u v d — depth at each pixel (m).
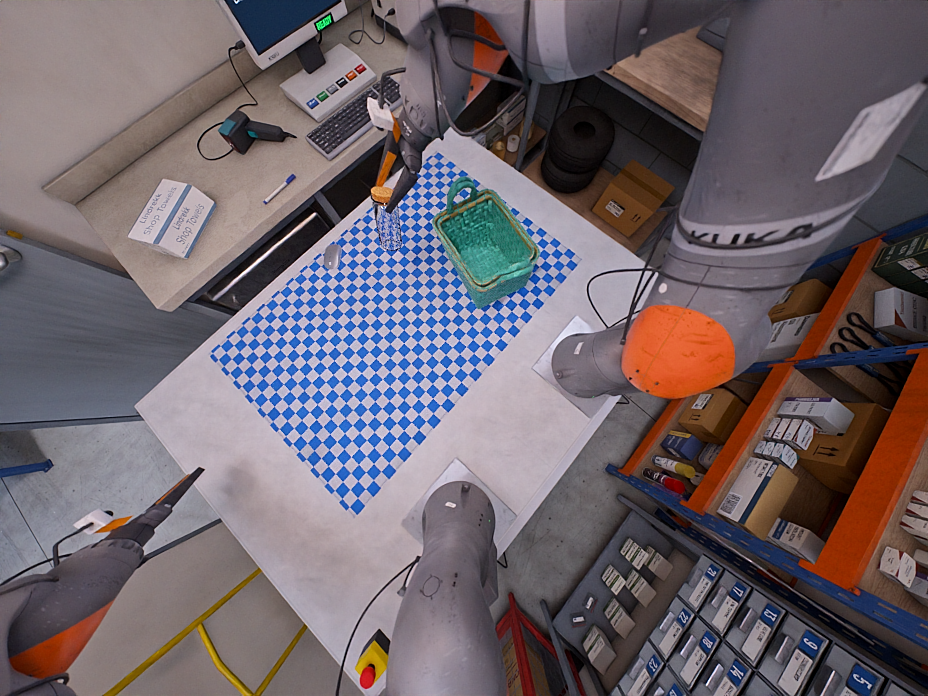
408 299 0.793
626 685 0.760
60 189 0.679
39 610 0.279
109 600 0.342
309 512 0.663
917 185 0.890
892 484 0.535
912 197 0.916
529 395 0.728
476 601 0.306
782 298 1.312
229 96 0.805
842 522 0.558
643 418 1.463
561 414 0.716
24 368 0.786
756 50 0.130
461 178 0.610
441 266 0.818
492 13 0.218
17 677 0.228
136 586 0.794
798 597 0.744
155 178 0.735
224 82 0.780
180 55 0.692
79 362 0.887
